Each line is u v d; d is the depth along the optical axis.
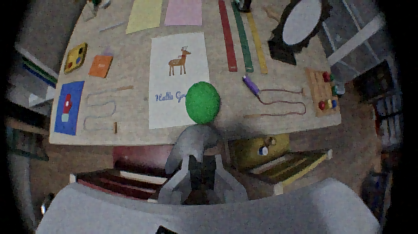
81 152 0.689
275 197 0.054
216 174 0.084
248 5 0.298
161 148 0.474
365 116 1.087
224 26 0.308
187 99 0.214
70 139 0.221
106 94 0.251
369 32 0.131
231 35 0.304
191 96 0.207
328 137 0.894
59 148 0.658
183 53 0.283
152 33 0.288
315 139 0.872
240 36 0.306
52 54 0.210
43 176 0.568
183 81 0.271
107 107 0.246
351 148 0.920
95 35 0.277
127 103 0.252
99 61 0.260
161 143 0.246
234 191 0.068
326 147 0.873
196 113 0.207
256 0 0.350
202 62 0.282
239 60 0.293
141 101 0.256
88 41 0.272
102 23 0.286
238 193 0.067
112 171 0.401
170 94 0.263
